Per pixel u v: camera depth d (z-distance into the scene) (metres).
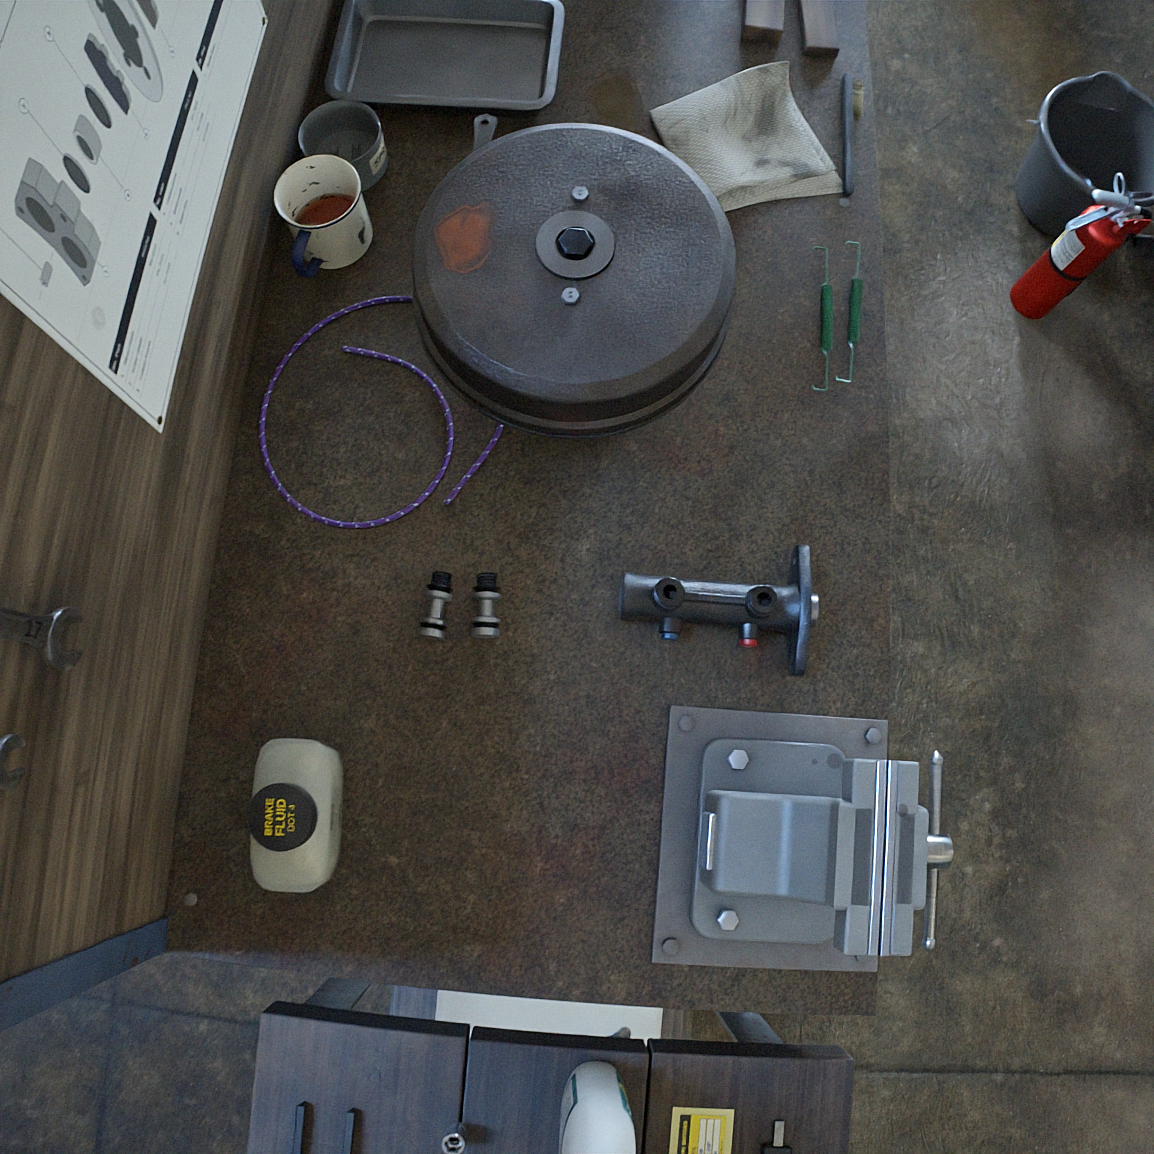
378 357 0.820
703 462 0.807
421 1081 0.717
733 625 0.746
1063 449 1.787
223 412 0.762
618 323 0.657
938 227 1.904
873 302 0.850
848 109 0.891
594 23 0.925
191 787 0.731
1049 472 1.774
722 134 0.870
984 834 1.602
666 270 0.669
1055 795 1.621
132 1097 1.460
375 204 0.863
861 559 0.790
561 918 0.714
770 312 0.844
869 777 0.618
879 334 0.842
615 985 0.703
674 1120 0.713
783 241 0.863
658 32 0.924
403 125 0.887
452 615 0.770
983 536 1.738
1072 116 1.823
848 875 0.602
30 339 0.464
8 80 0.413
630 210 0.680
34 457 0.481
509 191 0.682
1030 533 1.742
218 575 0.773
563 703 0.755
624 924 0.714
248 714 0.746
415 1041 0.724
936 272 1.876
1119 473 1.778
